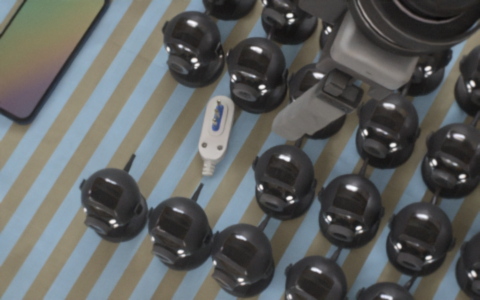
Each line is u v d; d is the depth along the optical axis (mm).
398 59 578
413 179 1112
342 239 1050
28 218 1118
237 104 1138
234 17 1167
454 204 1102
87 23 1172
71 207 1119
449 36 556
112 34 1176
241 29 1171
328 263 1016
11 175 1133
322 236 1098
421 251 1018
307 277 1006
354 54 574
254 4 1173
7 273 1101
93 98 1155
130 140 1138
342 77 601
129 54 1168
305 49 1161
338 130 1126
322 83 610
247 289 1074
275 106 1134
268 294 1083
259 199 1102
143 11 1183
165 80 1157
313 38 1164
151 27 1177
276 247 1097
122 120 1146
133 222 1100
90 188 1046
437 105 1135
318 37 1164
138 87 1156
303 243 1097
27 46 1166
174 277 1092
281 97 1135
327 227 1089
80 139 1141
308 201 1099
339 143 1127
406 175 1113
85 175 1129
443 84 1141
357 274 1085
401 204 1104
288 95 1146
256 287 1074
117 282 1093
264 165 1046
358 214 1027
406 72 578
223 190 1117
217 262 1027
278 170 1038
